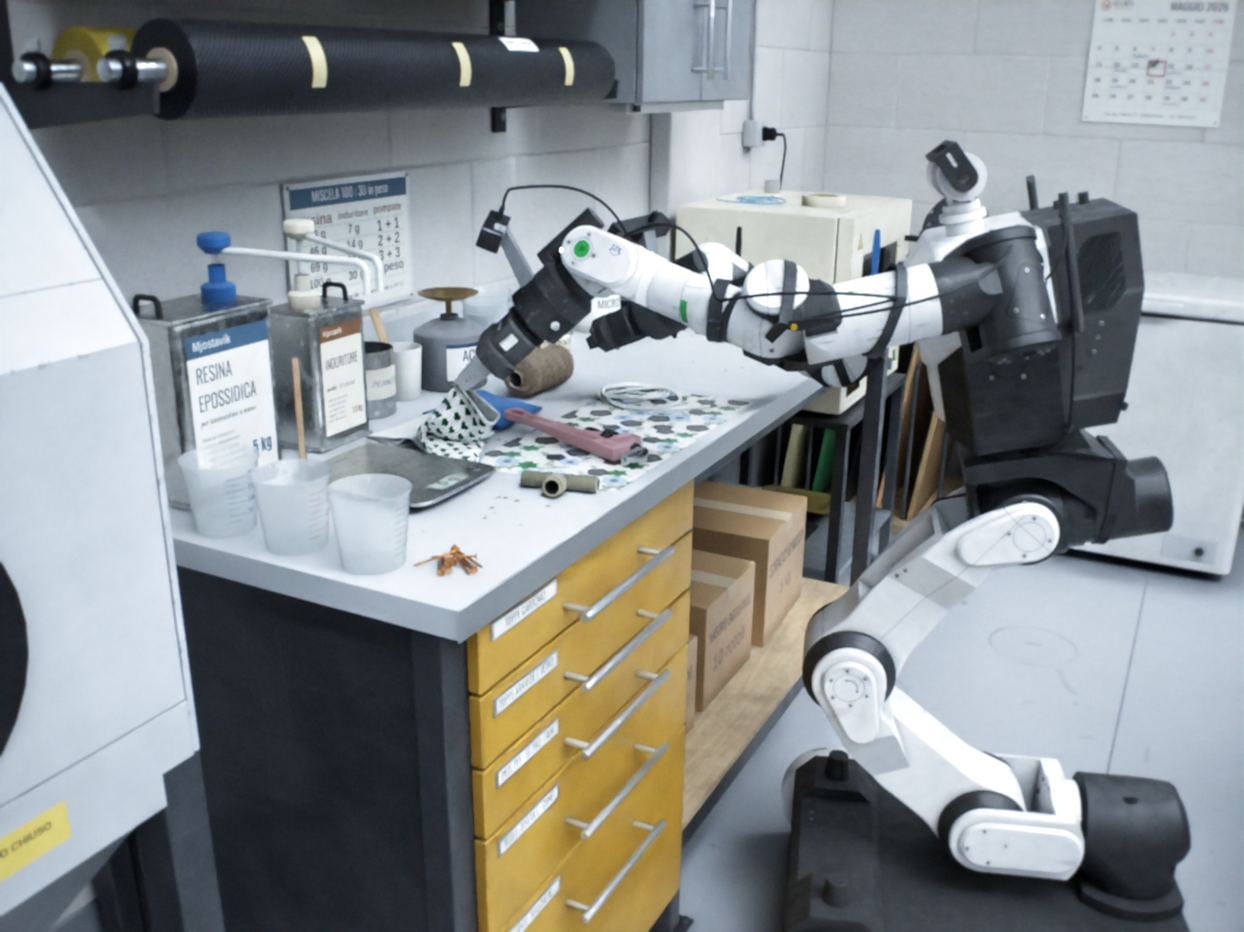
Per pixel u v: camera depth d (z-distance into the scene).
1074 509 1.653
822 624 1.828
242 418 1.464
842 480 2.921
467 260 2.297
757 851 2.232
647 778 1.735
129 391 0.774
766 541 2.505
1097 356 1.539
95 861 0.853
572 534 1.366
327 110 1.510
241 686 1.435
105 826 0.813
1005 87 3.830
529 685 1.351
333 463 1.541
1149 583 3.448
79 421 0.742
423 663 1.225
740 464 3.656
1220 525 3.372
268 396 1.500
